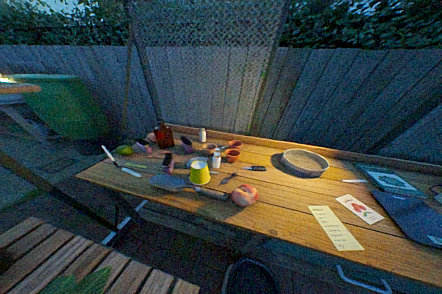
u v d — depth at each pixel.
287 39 2.073
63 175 1.559
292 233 0.405
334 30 1.821
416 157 1.249
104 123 1.831
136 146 0.803
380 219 0.454
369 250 0.374
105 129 1.870
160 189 0.528
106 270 0.274
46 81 1.270
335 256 0.366
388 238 0.404
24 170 0.473
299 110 1.264
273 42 0.573
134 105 1.808
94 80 1.717
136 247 0.969
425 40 1.698
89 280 0.255
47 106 1.374
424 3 1.472
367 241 0.394
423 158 1.238
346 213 0.472
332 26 1.944
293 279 0.855
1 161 0.423
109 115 2.098
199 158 0.716
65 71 1.753
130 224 1.084
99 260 0.382
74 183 1.460
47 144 1.882
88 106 1.586
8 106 1.503
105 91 1.788
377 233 0.416
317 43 1.989
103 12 2.714
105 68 1.554
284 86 1.168
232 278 0.664
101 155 1.934
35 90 0.316
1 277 0.342
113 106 1.936
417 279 0.324
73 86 1.431
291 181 0.600
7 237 0.420
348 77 1.012
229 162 0.701
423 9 1.584
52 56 1.652
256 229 0.410
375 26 1.759
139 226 1.097
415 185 0.612
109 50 1.395
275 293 0.616
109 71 1.566
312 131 1.362
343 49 0.923
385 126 1.155
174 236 1.043
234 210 0.463
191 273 0.859
